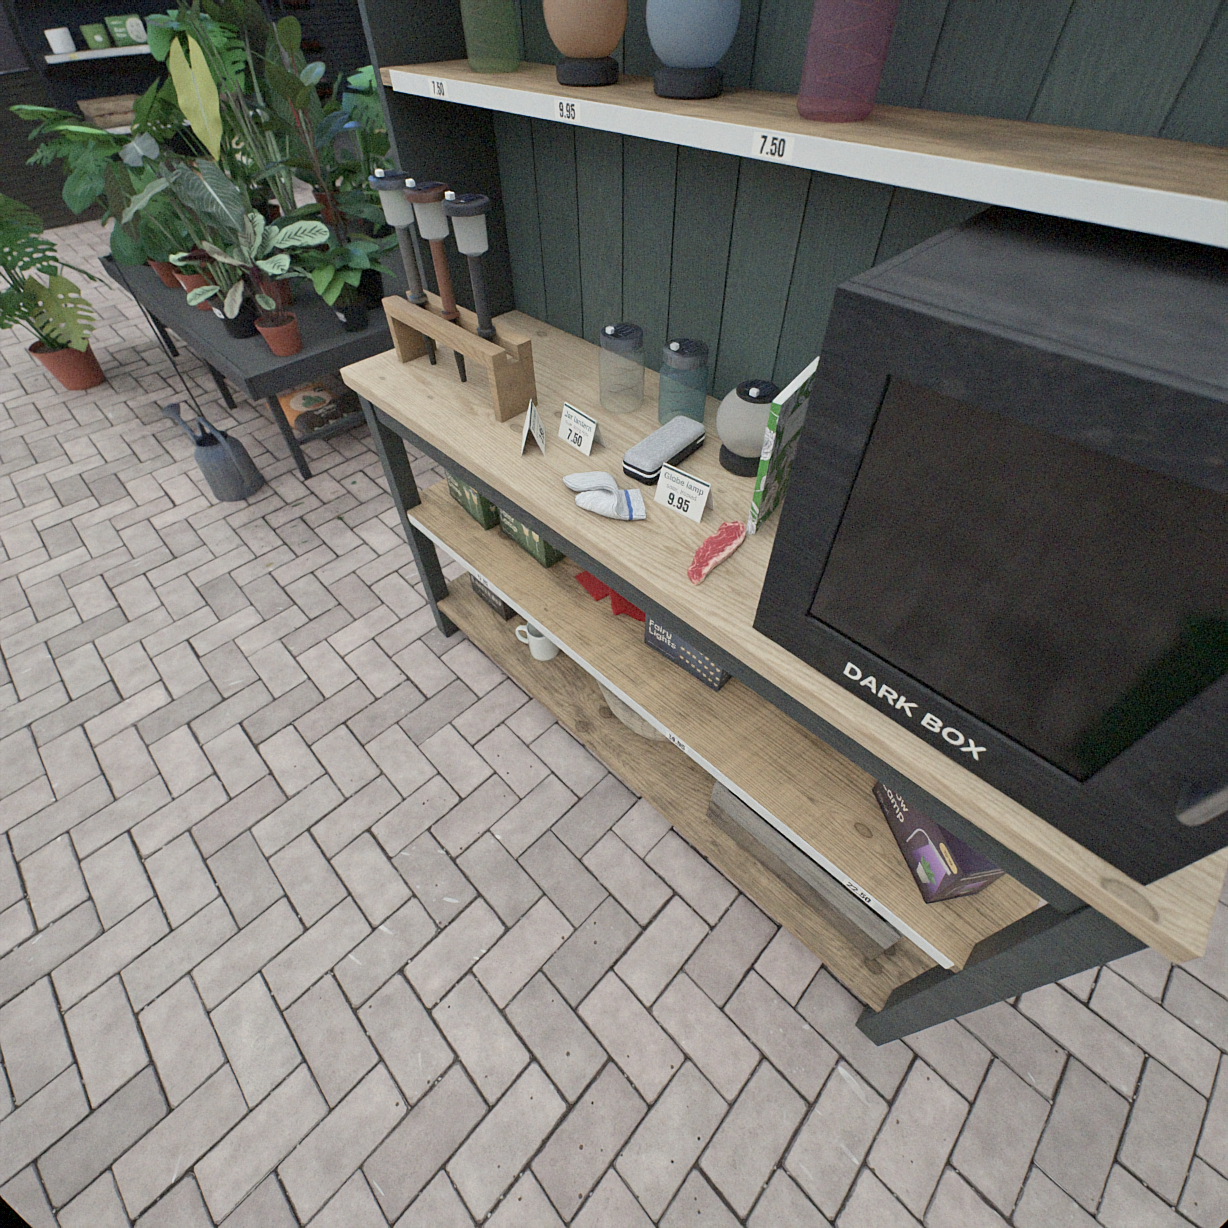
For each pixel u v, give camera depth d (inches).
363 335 86.94
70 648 71.47
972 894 34.21
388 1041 45.32
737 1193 39.76
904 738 25.38
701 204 37.18
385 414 48.73
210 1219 38.97
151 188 72.12
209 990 47.59
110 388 115.50
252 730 63.78
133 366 121.74
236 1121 42.24
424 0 38.79
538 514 36.95
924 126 24.27
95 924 50.89
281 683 67.91
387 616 74.86
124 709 65.57
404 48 39.34
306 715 65.09
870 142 22.18
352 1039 45.42
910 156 21.06
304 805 58.09
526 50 40.26
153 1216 38.89
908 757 24.86
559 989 47.70
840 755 40.28
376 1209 39.26
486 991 47.67
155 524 87.26
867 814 37.48
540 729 63.97
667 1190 39.85
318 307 96.69
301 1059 44.63
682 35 27.11
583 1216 39.02
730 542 33.30
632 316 46.31
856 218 31.34
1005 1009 46.68
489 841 55.80
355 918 51.21
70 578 79.60
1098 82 22.86
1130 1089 43.39
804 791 38.55
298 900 52.18
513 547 54.49
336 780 59.89
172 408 89.89
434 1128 41.97
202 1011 46.68
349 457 98.74
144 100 98.98
